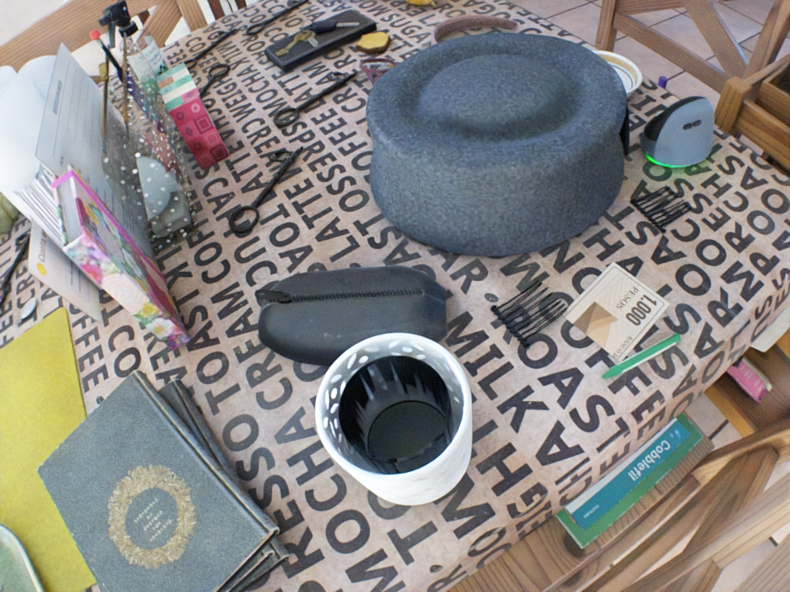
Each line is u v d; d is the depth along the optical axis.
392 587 0.317
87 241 0.322
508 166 0.380
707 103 0.439
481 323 0.421
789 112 0.528
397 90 0.454
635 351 0.383
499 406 0.379
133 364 0.453
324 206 0.525
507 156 0.384
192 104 0.523
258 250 0.506
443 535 0.332
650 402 0.358
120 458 0.349
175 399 0.409
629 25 0.998
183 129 0.540
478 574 0.586
